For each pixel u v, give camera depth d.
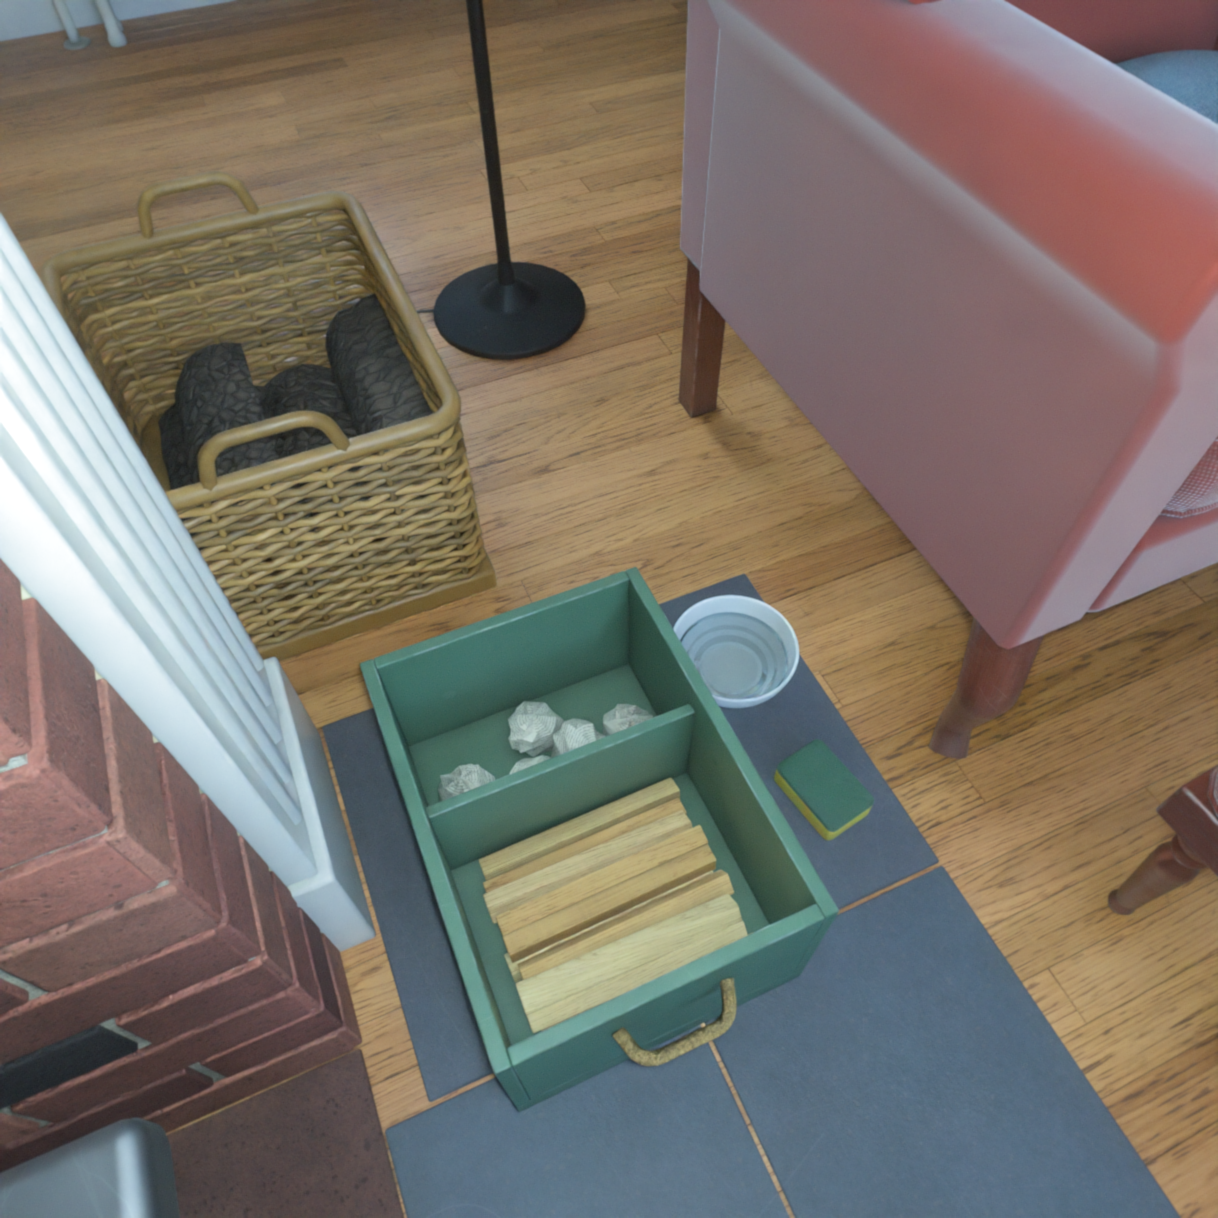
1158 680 1.104
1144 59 0.964
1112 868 0.967
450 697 0.973
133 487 0.606
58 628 0.460
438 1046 0.866
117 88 2.050
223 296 1.249
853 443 0.948
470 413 1.398
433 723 0.998
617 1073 0.851
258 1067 0.798
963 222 0.689
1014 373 0.702
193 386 1.174
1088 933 0.927
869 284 0.832
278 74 2.083
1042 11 0.973
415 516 1.043
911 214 0.749
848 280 0.860
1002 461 0.747
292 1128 0.827
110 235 1.698
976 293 0.711
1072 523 0.698
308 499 1.129
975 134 0.626
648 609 0.921
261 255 1.236
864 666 1.120
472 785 0.931
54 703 0.421
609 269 1.619
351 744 1.058
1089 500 0.676
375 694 0.864
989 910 0.941
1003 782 1.027
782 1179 0.800
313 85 2.049
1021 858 0.974
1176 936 0.924
